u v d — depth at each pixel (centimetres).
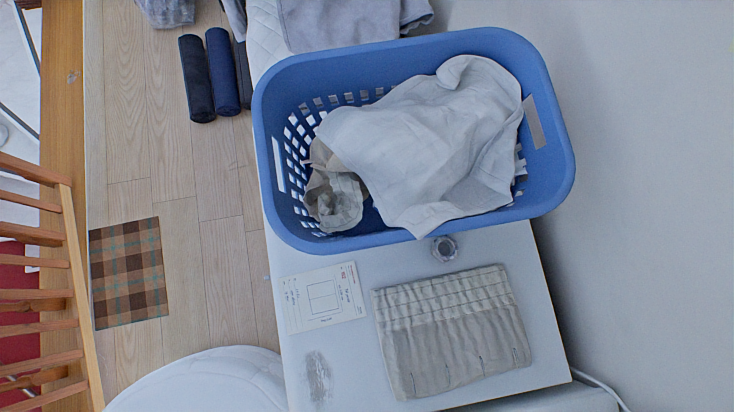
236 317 148.5
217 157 162.2
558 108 52.7
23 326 112.3
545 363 66.6
